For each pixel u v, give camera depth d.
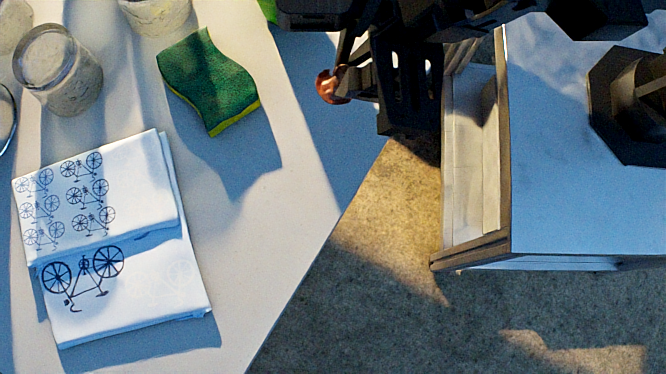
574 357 1.261
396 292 1.281
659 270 1.313
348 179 0.573
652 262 1.026
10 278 0.536
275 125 0.581
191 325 0.537
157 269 0.535
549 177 0.767
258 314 0.542
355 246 1.299
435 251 1.304
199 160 0.571
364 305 1.272
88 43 0.594
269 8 0.550
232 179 0.568
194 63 0.565
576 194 0.763
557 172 0.769
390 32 0.367
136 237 0.546
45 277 0.530
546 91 0.794
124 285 0.532
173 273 0.535
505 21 0.326
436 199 1.329
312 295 1.273
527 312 1.281
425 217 1.319
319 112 0.586
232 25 0.603
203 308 0.528
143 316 0.524
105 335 0.521
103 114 0.577
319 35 0.604
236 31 0.602
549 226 0.752
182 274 0.536
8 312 0.528
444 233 1.173
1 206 0.551
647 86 0.698
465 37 0.346
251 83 0.562
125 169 0.550
